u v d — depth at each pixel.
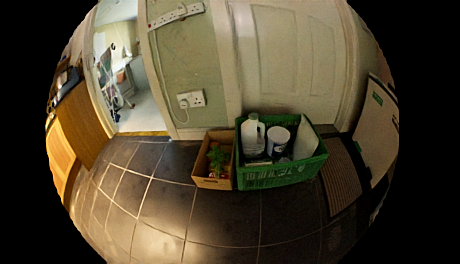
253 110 0.775
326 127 0.732
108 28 0.852
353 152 0.464
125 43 1.720
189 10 0.325
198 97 0.617
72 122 0.400
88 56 0.396
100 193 0.445
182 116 0.744
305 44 0.444
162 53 0.499
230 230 0.372
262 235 0.326
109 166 0.685
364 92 0.371
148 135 0.959
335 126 0.705
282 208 0.407
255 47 0.530
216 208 0.466
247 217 0.412
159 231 0.352
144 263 0.141
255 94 0.706
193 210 0.462
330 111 0.673
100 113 0.840
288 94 0.675
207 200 0.502
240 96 0.691
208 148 0.741
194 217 0.433
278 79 0.628
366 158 0.301
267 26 0.438
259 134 0.622
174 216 0.433
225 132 0.707
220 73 0.561
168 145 0.830
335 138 0.617
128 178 0.605
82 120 0.574
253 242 0.307
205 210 0.461
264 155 0.658
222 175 0.578
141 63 2.076
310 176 0.464
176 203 0.492
